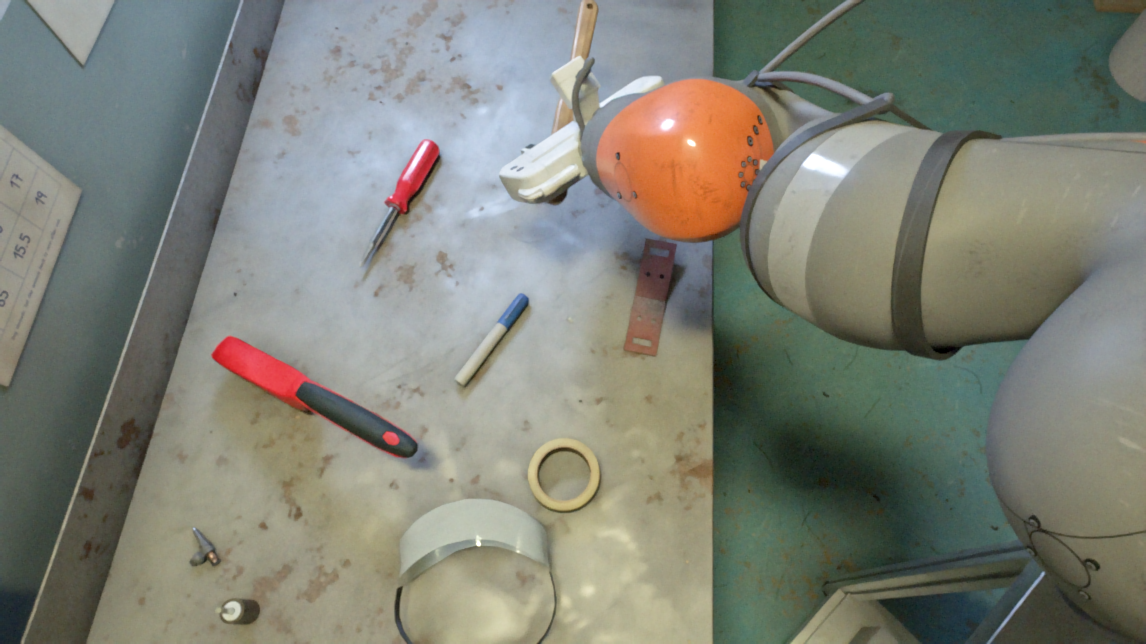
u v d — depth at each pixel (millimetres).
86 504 738
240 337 885
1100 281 313
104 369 801
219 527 798
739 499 1682
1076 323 301
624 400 859
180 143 912
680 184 538
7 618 693
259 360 808
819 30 552
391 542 794
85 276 763
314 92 1030
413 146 996
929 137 407
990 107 2129
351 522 801
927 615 1590
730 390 1785
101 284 788
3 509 680
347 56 1056
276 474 821
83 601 744
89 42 749
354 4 1095
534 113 1020
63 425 746
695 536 799
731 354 1821
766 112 584
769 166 455
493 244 938
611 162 610
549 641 757
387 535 796
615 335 891
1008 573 920
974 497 1690
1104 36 2237
